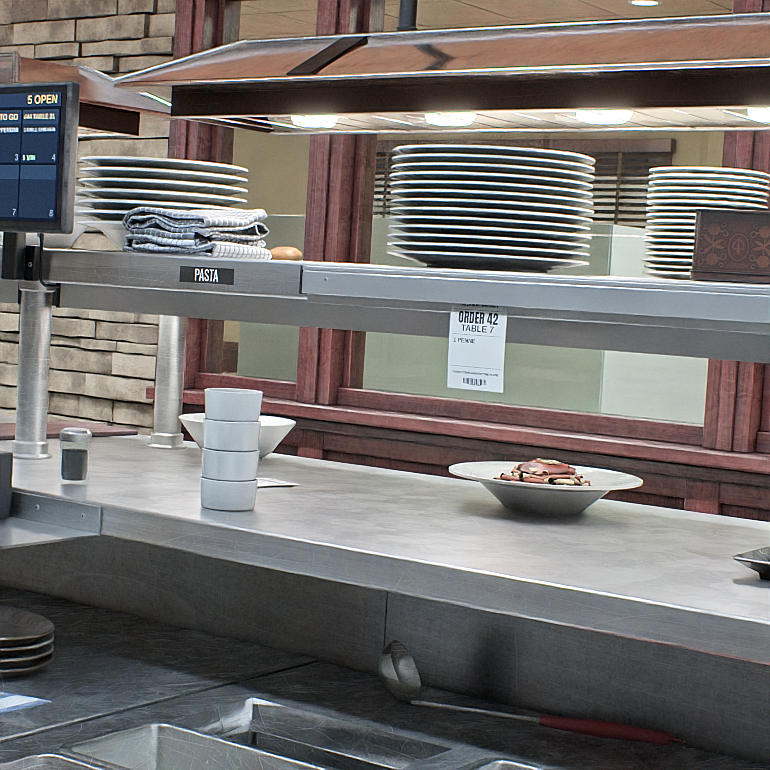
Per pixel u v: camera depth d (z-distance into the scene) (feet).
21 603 8.295
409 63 7.032
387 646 6.783
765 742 6.242
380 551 6.113
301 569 6.318
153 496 7.248
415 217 6.703
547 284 6.155
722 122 7.196
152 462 8.539
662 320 5.922
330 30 14.806
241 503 6.935
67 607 8.264
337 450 14.939
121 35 16.349
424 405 14.476
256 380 15.622
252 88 7.680
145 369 16.235
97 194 8.516
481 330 6.362
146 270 7.455
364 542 6.303
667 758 6.160
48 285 7.875
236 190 8.581
